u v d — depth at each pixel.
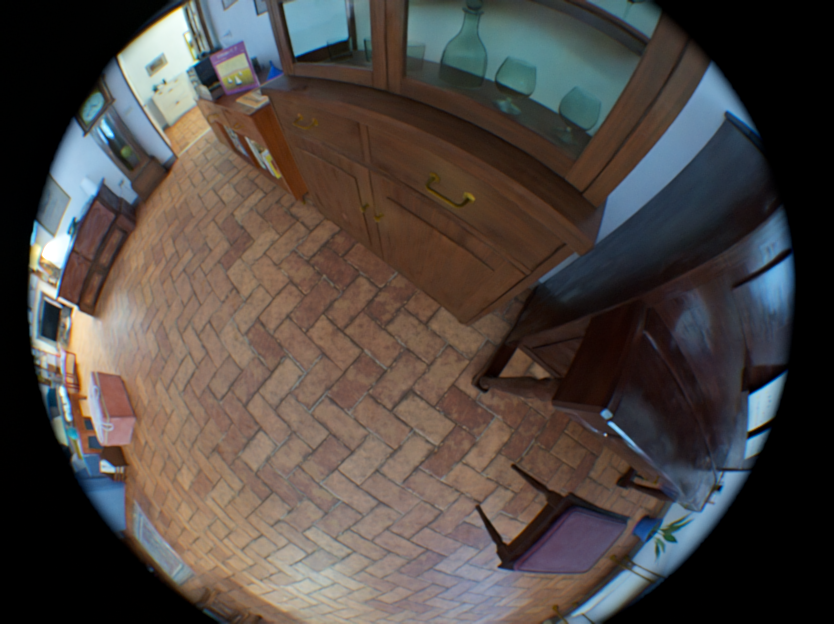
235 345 1.006
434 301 1.118
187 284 1.094
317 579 0.549
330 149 0.577
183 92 1.687
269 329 1.043
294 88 0.410
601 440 0.341
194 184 1.385
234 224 1.233
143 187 1.232
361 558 0.663
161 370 0.902
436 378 1.009
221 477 0.750
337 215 0.986
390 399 0.973
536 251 0.392
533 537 0.390
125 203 1.109
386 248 0.925
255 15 0.375
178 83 1.413
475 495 0.825
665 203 0.298
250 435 0.866
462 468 0.875
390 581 0.595
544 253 0.381
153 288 1.071
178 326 1.006
